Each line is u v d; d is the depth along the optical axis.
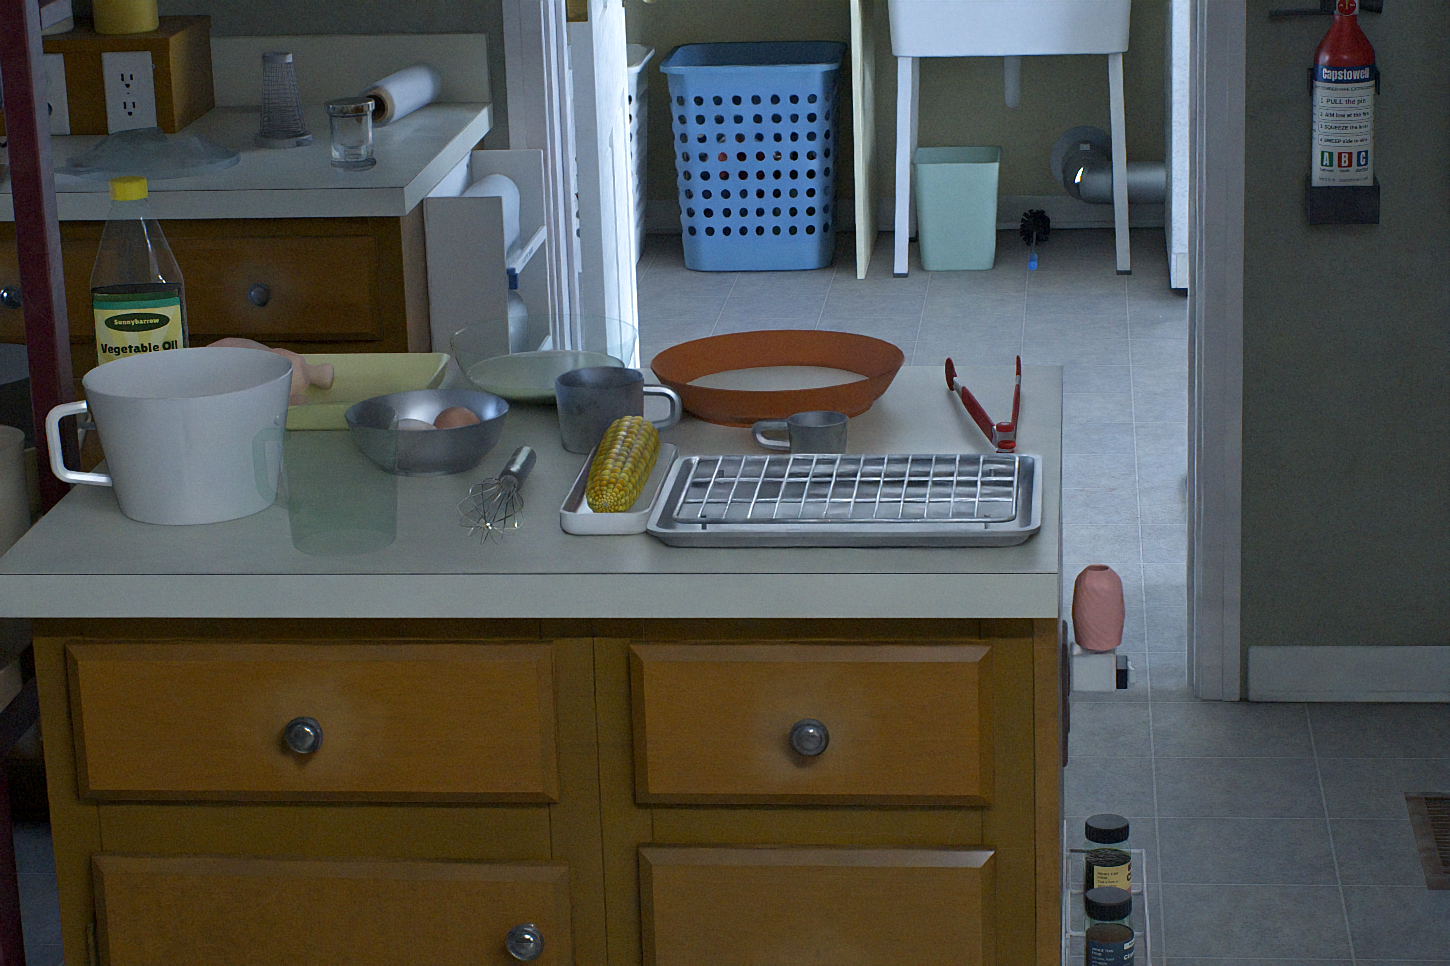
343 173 4.249
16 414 3.056
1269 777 4.590
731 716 2.614
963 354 6.997
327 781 2.666
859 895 2.645
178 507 2.721
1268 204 4.694
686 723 2.619
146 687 2.659
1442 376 4.737
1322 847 4.342
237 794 2.680
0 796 2.795
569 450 2.907
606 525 2.656
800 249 7.815
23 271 2.871
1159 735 4.763
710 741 2.621
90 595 2.620
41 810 4.584
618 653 2.630
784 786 2.625
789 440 2.870
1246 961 4.008
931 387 3.086
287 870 2.695
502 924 2.685
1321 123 4.576
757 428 2.875
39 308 2.879
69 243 4.238
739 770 2.626
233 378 2.840
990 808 2.634
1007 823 2.636
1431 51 4.610
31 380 2.899
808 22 8.152
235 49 4.766
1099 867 3.017
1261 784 4.566
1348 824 4.415
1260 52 4.636
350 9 4.755
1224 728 4.782
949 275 7.741
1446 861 4.279
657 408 3.046
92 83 4.575
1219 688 4.890
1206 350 4.750
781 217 7.794
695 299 7.590
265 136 4.491
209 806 2.705
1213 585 4.847
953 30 7.543
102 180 4.260
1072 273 7.716
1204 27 4.628
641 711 2.622
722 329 7.294
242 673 2.647
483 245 4.341
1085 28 7.510
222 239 4.217
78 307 4.255
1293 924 4.108
